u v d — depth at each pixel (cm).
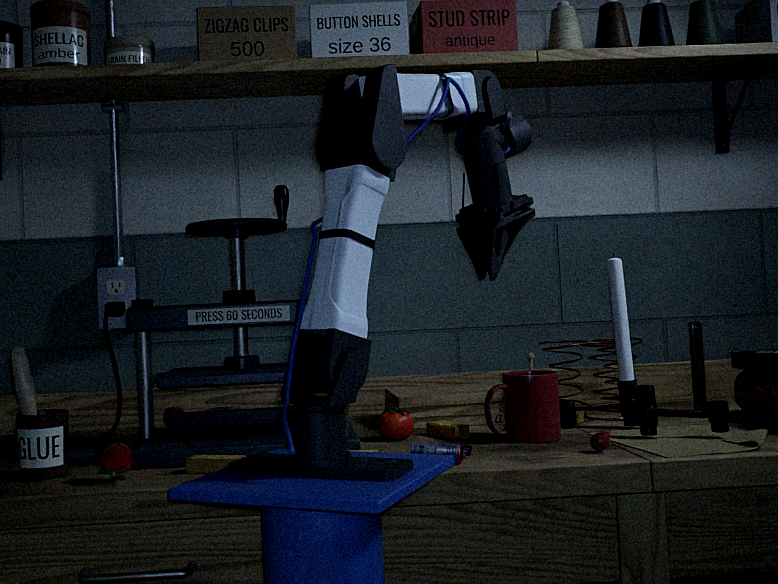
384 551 111.5
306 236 166.4
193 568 106.2
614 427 136.3
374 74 102.2
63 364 163.4
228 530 108.9
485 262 125.2
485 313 167.3
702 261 169.6
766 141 171.2
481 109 117.8
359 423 153.1
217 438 126.9
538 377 125.8
